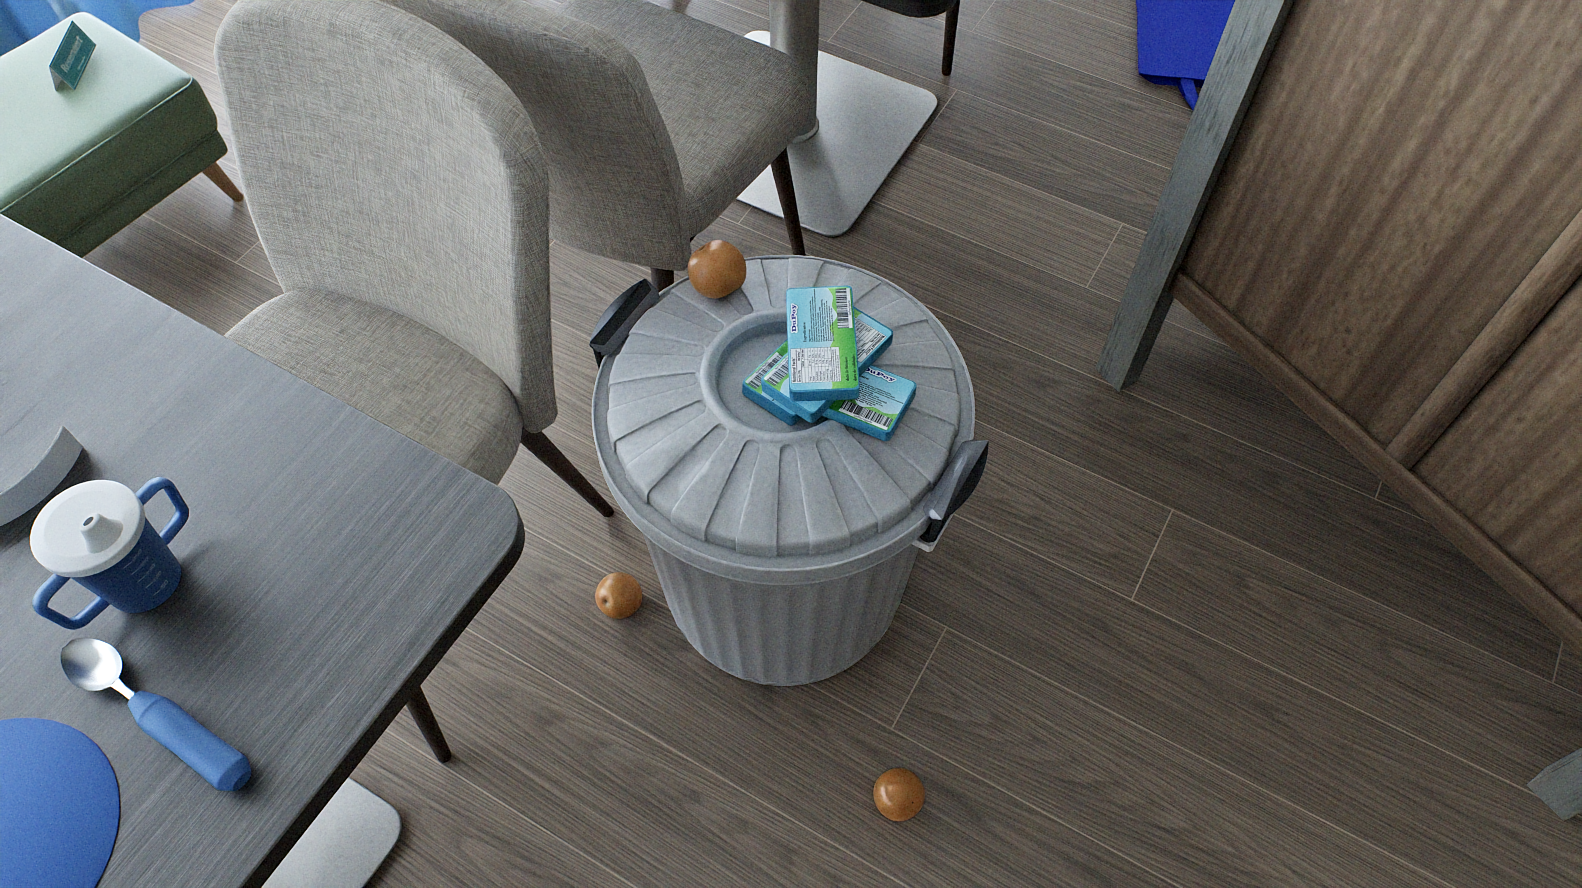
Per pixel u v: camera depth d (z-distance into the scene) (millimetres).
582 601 1801
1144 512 1884
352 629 969
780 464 1287
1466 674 1733
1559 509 1398
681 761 1665
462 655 1753
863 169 2291
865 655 1752
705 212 1662
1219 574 1823
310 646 961
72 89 1993
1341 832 1609
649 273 2161
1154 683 1726
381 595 985
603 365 1417
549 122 1400
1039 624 1778
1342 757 1666
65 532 901
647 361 1375
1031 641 1763
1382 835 1607
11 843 873
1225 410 1991
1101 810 1626
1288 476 1920
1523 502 1438
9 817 884
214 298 2131
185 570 999
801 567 1271
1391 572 1824
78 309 1155
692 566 1383
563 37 1248
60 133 1938
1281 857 1591
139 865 866
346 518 1026
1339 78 1362
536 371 1421
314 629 969
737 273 1382
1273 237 1570
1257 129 1502
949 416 1345
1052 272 2160
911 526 1298
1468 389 1415
